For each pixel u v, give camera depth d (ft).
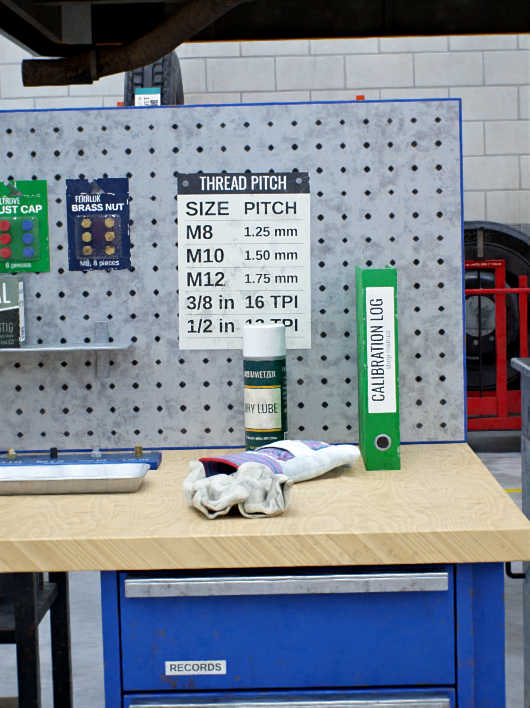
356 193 8.475
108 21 20.863
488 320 31.710
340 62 31.372
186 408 8.574
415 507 6.682
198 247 8.506
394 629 6.319
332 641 6.326
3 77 31.484
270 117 8.451
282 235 8.495
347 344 8.536
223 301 8.526
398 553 6.196
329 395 8.558
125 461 7.896
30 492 7.226
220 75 31.421
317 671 6.336
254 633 6.328
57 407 8.584
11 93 31.504
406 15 20.850
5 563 6.222
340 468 7.800
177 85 29.866
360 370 8.060
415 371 8.542
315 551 6.200
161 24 18.124
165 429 8.585
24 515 6.723
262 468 6.829
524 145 31.438
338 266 8.505
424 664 6.328
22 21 19.157
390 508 6.674
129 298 8.534
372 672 6.333
